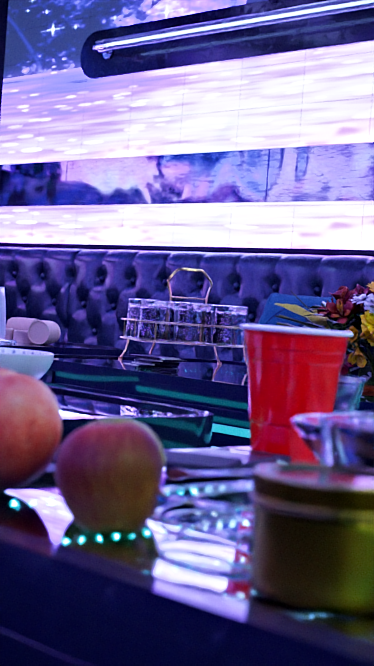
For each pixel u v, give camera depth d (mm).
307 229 4321
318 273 4080
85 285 4962
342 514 510
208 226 4687
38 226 5485
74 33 5347
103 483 634
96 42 5003
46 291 5154
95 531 646
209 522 661
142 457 642
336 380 998
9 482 748
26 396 742
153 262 4680
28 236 5538
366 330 2123
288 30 4397
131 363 2367
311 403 981
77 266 5019
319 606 514
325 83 4286
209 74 4716
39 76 5523
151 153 4945
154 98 4944
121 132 5088
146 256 4725
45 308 5147
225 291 4385
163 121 4899
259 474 538
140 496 642
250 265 4305
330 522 512
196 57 4744
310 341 971
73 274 5062
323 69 4295
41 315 5155
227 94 4639
